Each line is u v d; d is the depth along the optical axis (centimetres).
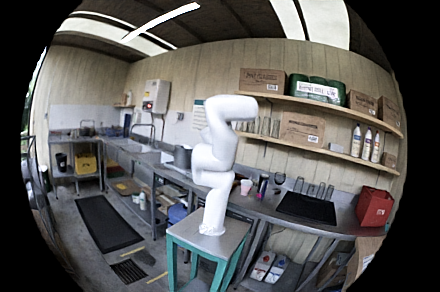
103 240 132.9
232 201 108.0
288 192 130.9
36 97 113.8
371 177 92.4
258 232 98.0
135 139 253.8
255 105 53.9
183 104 205.3
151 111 204.7
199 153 61.8
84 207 174.9
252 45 151.5
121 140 249.7
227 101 52.9
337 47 101.1
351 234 61.0
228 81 170.6
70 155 214.4
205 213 73.4
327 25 87.9
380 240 31.9
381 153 84.8
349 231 64.9
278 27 126.3
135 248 142.8
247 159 163.8
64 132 199.5
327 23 84.9
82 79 208.7
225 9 110.9
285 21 114.3
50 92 149.8
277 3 91.3
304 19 90.8
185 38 191.0
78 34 124.0
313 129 105.2
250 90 130.0
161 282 106.1
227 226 80.4
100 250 115.4
